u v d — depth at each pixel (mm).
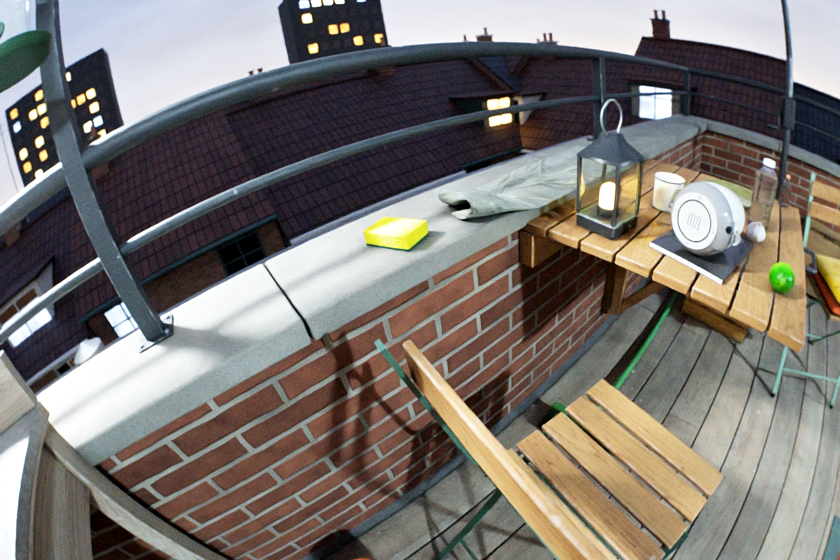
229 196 530
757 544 510
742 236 564
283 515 665
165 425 432
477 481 997
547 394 1225
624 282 1131
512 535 848
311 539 763
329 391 615
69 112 290
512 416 1144
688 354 1203
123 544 414
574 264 1000
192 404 430
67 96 280
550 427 624
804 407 775
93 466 337
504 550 794
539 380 1164
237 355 454
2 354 208
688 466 470
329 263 630
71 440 322
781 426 776
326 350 578
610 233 616
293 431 597
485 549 807
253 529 624
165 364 454
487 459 285
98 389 418
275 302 550
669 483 459
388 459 809
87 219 374
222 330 507
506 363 965
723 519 639
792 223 576
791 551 412
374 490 831
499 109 814
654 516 421
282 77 490
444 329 741
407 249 612
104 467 370
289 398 566
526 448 598
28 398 239
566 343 1189
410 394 758
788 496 564
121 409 377
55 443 269
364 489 803
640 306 1512
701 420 949
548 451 582
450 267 681
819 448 612
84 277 403
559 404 1106
